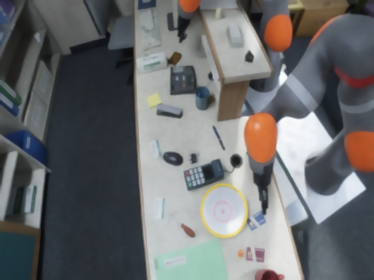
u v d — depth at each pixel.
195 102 1.197
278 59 1.178
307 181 1.051
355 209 1.578
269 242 0.877
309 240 1.509
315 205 0.997
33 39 2.129
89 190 1.795
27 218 1.593
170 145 1.111
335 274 1.390
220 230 0.889
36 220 1.584
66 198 1.770
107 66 2.443
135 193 1.768
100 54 2.551
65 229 1.651
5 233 1.217
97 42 2.569
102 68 2.435
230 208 0.950
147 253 0.889
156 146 1.112
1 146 1.398
